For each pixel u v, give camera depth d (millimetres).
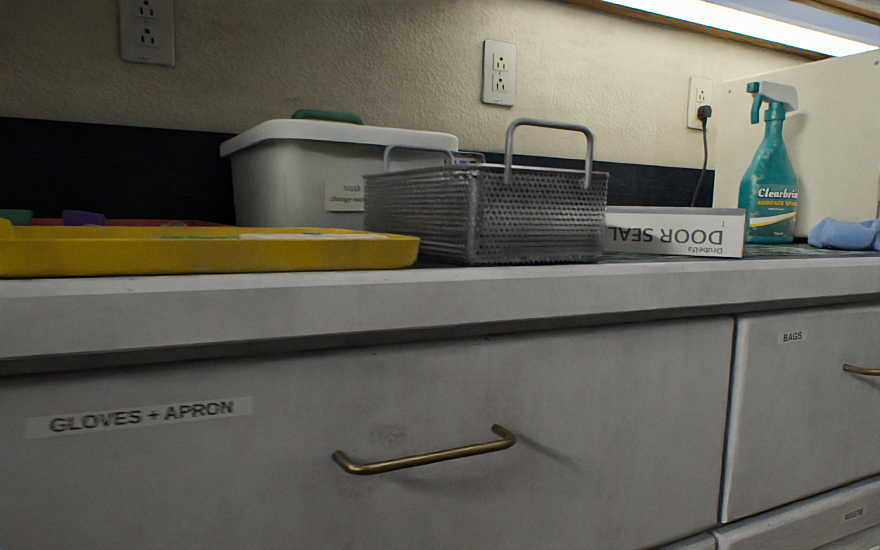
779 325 634
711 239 624
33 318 314
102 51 854
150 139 878
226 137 926
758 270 584
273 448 398
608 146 1302
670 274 528
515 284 453
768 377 637
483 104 1148
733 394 623
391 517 446
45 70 826
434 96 1100
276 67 966
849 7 1337
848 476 736
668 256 621
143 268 351
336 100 1018
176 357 383
